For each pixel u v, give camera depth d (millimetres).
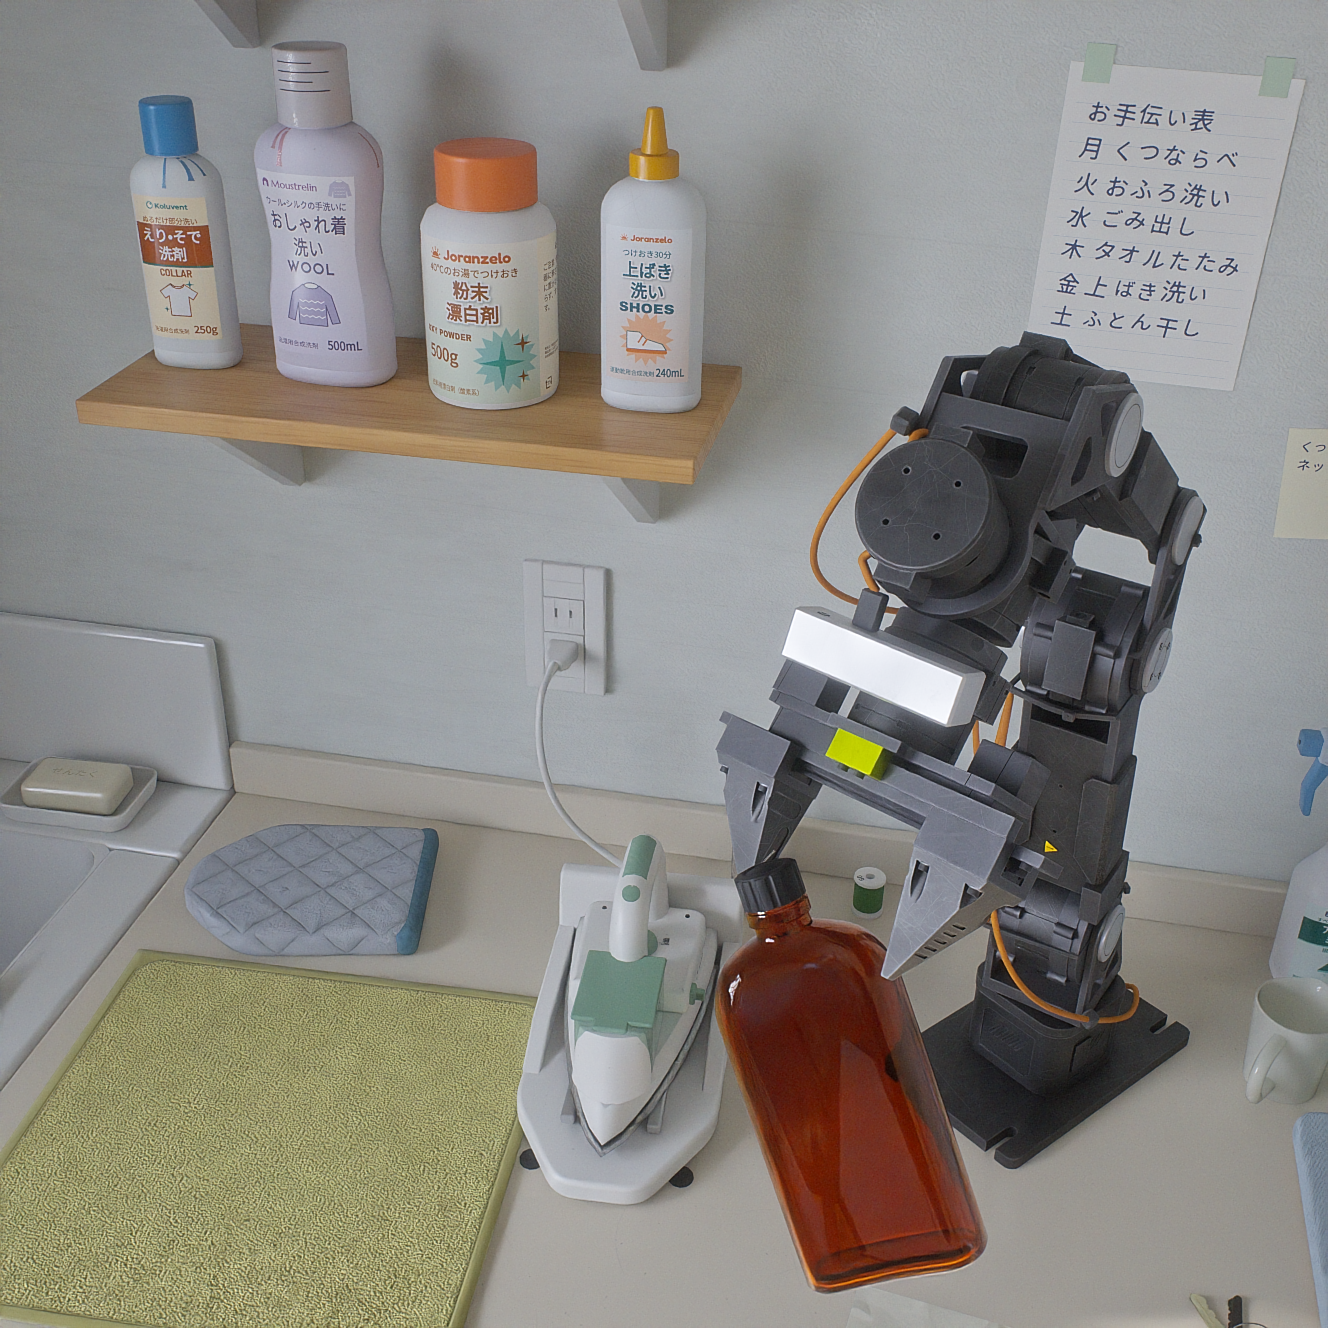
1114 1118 1145
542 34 1103
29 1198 1059
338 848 1362
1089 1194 1084
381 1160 1093
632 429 1074
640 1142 1088
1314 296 1082
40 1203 1056
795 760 805
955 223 1108
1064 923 1071
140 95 1184
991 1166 1104
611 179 1142
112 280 1264
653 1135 1094
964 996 1255
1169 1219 1066
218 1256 1021
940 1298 1008
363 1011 1222
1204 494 1166
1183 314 1105
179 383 1136
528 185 1049
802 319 1164
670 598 1301
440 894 1354
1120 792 1006
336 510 1326
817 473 1221
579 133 1131
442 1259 1022
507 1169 1087
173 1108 1131
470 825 1442
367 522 1325
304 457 1307
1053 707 966
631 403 1097
